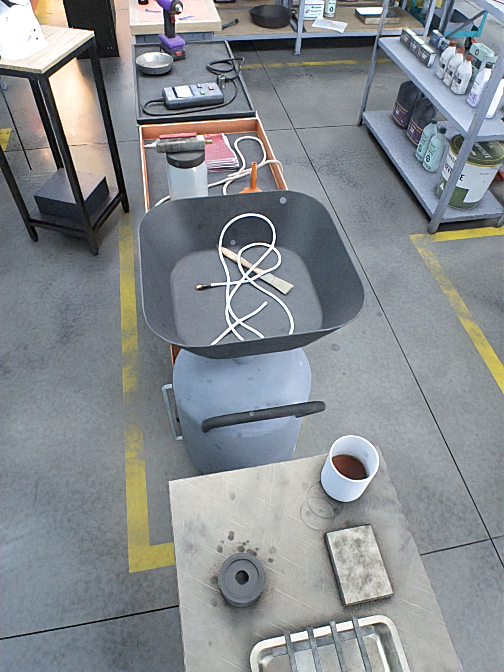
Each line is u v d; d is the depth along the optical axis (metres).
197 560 0.738
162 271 1.007
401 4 4.264
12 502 1.562
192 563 0.735
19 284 2.188
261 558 0.743
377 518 0.787
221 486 0.814
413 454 1.713
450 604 1.407
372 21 3.943
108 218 2.507
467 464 1.693
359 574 0.717
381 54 4.018
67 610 1.369
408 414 1.816
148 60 1.843
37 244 2.364
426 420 1.802
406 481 1.648
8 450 1.676
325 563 0.740
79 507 1.560
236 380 1.149
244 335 0.942
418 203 2.671
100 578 1.427
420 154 2.741
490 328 2.101
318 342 2.024
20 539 1.489
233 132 1.566
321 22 3.937
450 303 2.190
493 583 1.446
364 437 1.751
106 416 1.774
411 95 2.892
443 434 1.766
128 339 2.004
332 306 0.956
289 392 1.160
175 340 0.879
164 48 1.880
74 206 2.191
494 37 4.403
